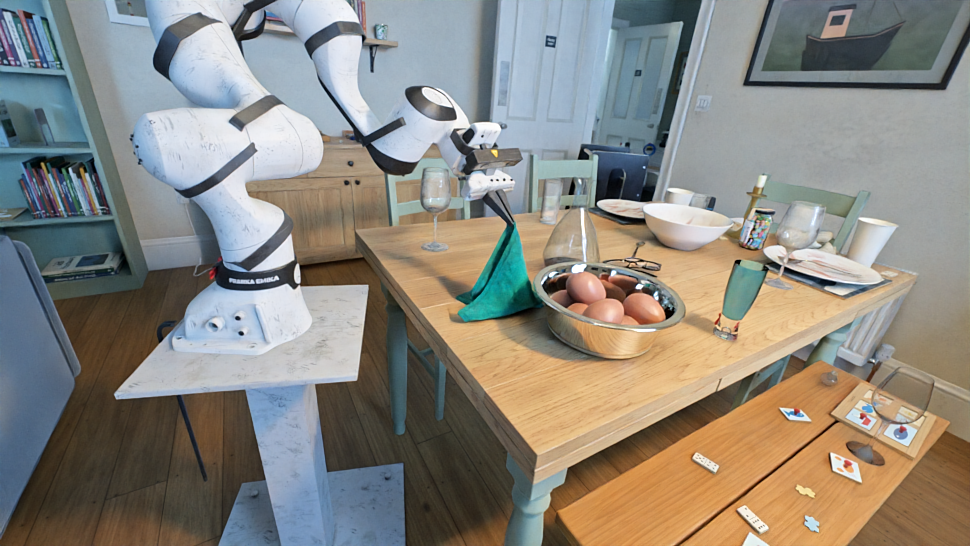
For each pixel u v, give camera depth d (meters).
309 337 0.737
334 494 1.200
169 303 2.139
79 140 2.077
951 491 1.388
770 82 2.018
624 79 4.933
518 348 0.676
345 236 2.601
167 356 0.659
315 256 2.553
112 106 2.118
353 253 2.674
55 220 1.971
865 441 0.954
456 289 0.862
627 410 0.557
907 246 1.697
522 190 3.158
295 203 2.376
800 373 1.191
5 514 0.992
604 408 0.557
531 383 0.595
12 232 2.084
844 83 1.775
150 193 2.340
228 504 1.161
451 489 1.257
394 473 1.280
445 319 0.745
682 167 2.517
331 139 2.541
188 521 1.109
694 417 1.632
